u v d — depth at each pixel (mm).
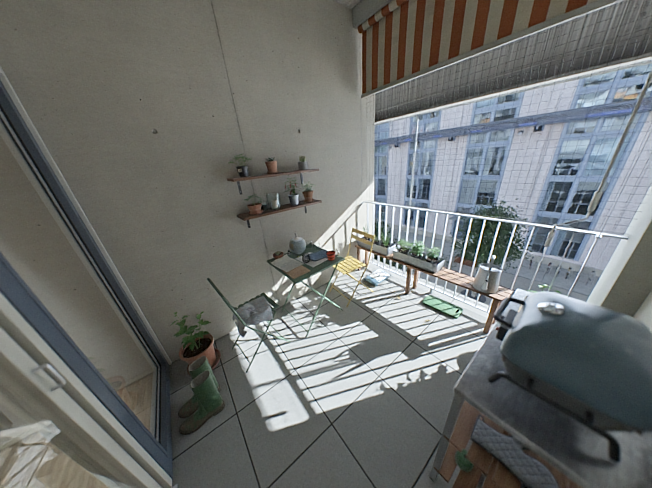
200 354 1661
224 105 1598
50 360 693
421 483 1065
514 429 635
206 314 1968
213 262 1875
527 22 1243
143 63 1278
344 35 2045
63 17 1059
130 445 928
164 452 1174
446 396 1434
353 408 1417
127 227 1446
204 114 1537
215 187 1718
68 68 1113
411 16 1711
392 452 1188
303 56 1860
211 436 1334
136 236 1490
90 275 1396
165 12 1274
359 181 2746
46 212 1204
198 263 1799
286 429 1337
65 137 1172
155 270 1619
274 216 2124
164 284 1683
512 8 1271
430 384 1518
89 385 816
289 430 1330
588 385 524
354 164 2607
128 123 1310
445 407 1373
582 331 596
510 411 679
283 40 1724
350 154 2521
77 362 801
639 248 1038
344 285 2799
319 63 1969
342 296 2580
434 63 1685
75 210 1247
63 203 1184
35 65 1048
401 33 1808
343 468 1144
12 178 1100
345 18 2003
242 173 1673
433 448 1188
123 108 1279
